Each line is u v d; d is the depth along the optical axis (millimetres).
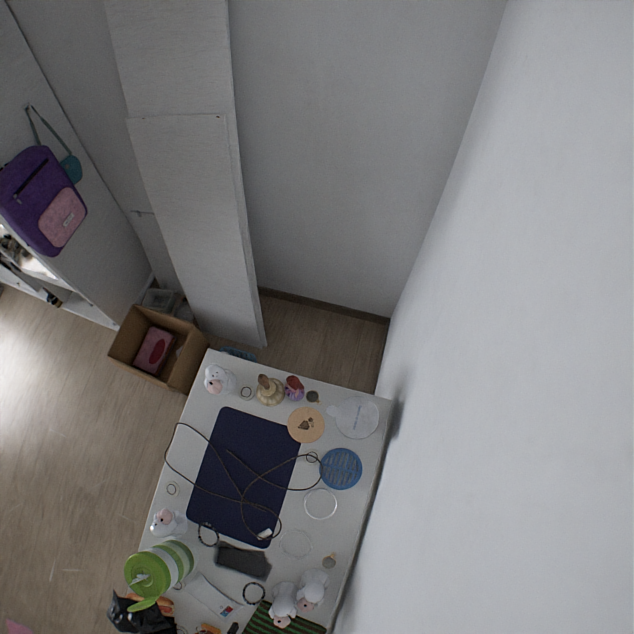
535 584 129
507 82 380
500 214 388
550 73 237
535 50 268
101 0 459
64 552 1105
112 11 469
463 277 524
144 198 1290
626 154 135
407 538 399
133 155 1040
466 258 526
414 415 625
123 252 1516
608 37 129
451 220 704
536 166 283
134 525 1239
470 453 312
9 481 1239
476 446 304
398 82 617
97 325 1748
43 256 992
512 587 147
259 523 692
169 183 933
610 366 141
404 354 962
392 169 869
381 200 994
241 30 561
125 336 1500
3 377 1551
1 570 959
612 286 151
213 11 481
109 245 1392
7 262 1445
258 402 840
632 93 119
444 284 657
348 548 666
